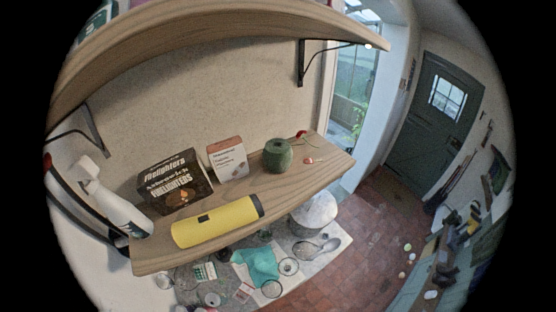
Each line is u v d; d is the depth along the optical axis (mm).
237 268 505
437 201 1172
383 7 365
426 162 1429
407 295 547
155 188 202
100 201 103
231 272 488
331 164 373
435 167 1296
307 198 309
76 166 55
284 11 74
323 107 450
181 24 56
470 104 537
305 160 382
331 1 111
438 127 1104
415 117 1389
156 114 206
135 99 161
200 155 321
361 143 1413
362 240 1323
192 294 369
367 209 1621
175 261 178
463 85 541
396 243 1196
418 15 449
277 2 66
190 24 63
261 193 309
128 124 172
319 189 321
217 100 273
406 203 1587
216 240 225
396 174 1972
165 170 214
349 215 1587
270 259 541
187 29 74
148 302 171
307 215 510
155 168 217
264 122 379
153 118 206
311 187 319
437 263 532
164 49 119
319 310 801
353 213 1602
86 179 77
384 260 1082
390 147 1940
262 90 319
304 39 263
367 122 1252
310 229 489
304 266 518
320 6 80
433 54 732
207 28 92
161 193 216
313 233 553
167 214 248
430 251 795
